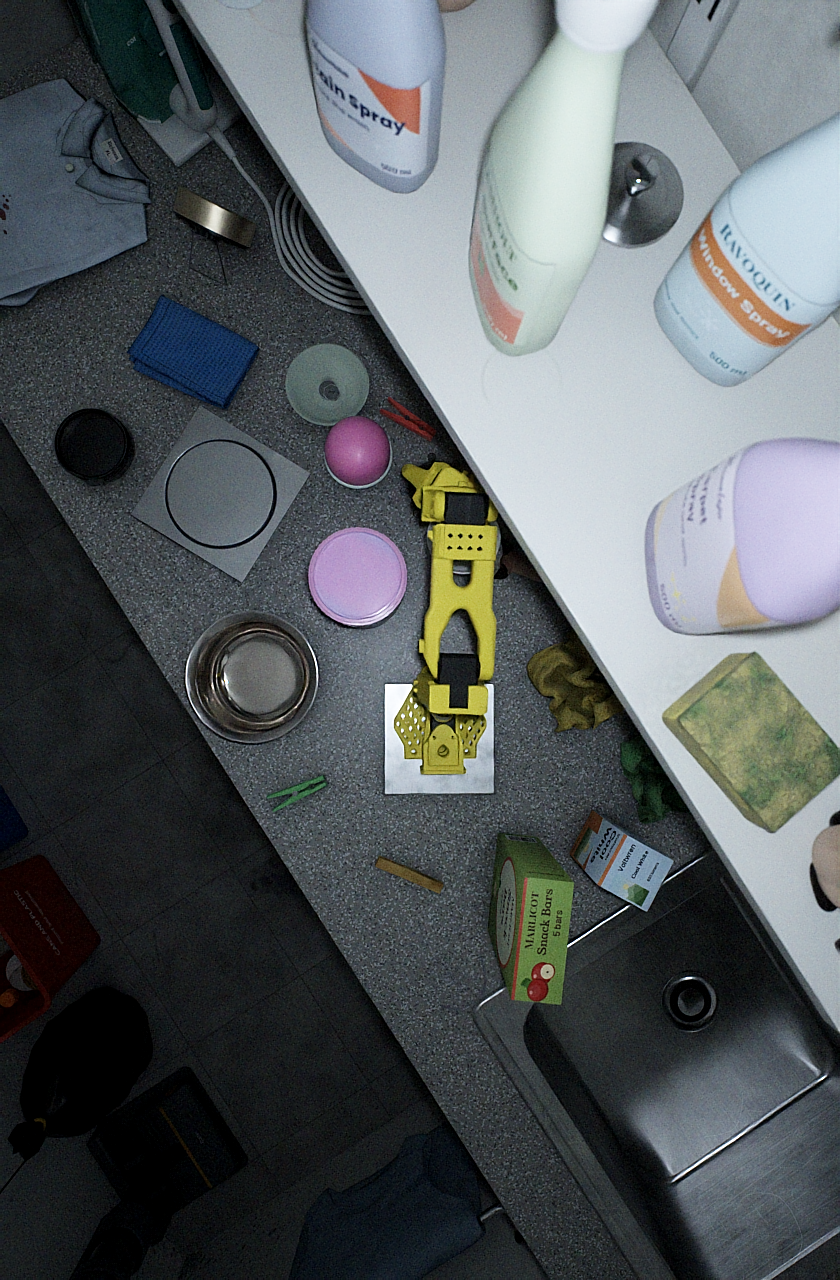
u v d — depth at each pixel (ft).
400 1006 2.643
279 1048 5.557
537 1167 2.648
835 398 1.398
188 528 2.481
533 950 2.108
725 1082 3.239
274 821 2.641
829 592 0.917
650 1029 3.232
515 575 2.692
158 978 5.535
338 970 5.586
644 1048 3.229
